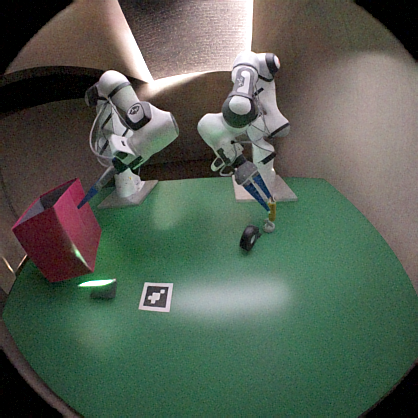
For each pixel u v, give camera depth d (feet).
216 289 1.315
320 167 3.753
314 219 2.020
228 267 1.513
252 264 1.518
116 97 1.276
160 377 0.647
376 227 1.799
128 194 2.876
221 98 11.943
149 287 1.334
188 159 15.468
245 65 1.335
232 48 8.441
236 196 2.559
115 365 0.649
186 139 14.304
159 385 0.587
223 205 2.469
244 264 1.528
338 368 0.485
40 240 0.940
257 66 1.388
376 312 0.718
